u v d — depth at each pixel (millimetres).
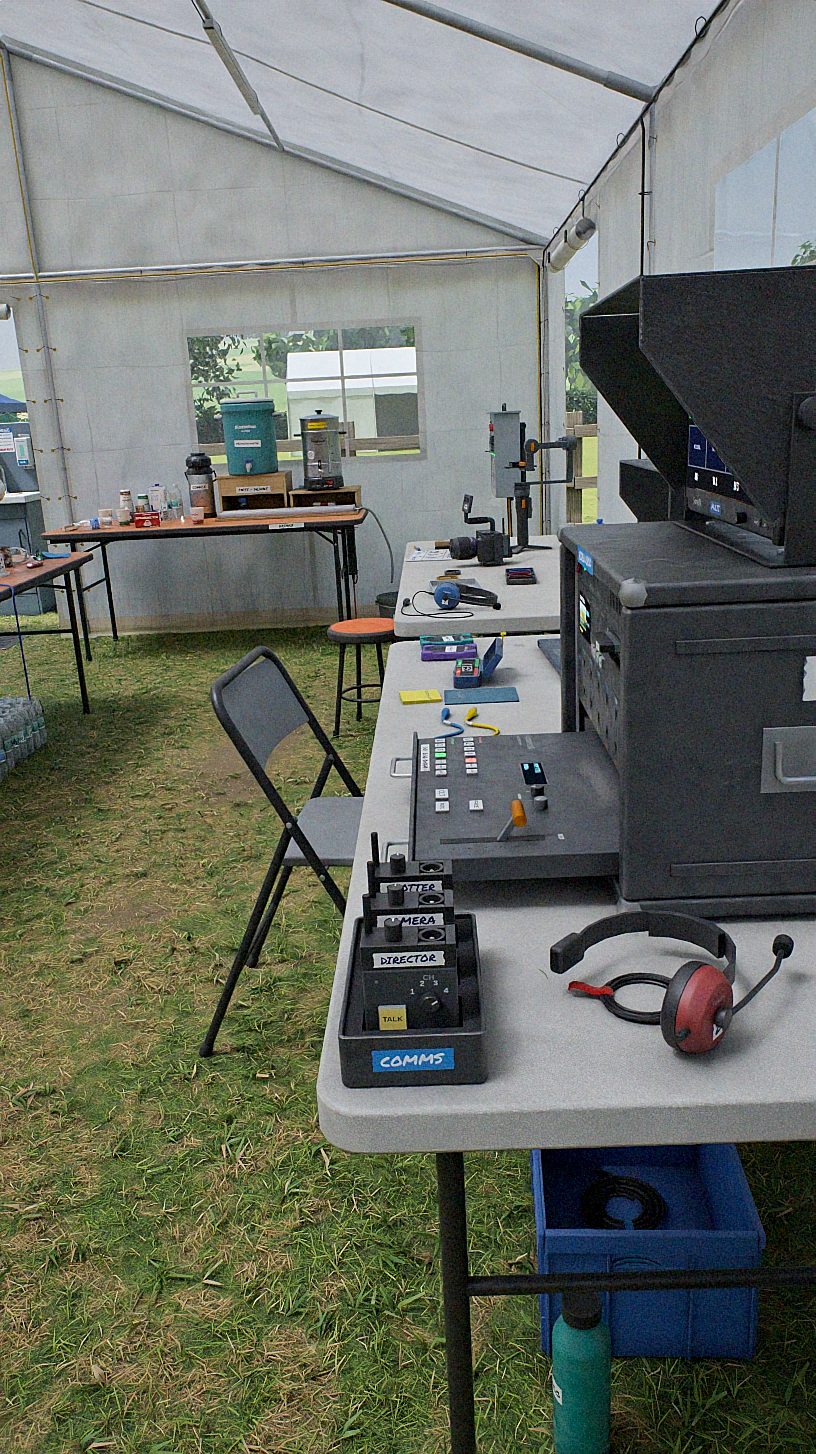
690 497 1423
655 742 1060
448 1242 1068
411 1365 1470
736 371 1012
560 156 4309
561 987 1016
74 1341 1537
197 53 4693
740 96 2342
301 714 2358
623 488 1947
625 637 1032
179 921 2820
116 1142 1953
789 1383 1412
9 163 5997
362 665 5598
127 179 6014
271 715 2248
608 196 4035
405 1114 850
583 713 1587
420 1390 1432
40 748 4428
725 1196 1573
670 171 3042
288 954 2616
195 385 6299
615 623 1209
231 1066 2174
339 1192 1805
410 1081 875
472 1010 905
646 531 1415
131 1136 1975
